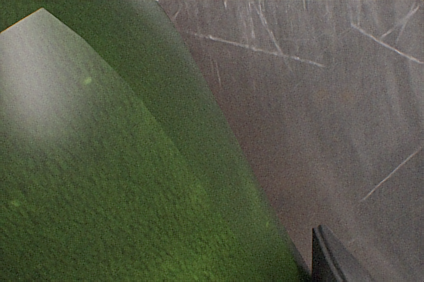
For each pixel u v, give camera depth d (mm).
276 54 138
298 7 133
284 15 134
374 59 143
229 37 134
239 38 134
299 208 159
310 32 137
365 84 145
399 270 177
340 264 119
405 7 138
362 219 165
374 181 159
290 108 145
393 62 144
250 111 143
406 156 158
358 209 163
